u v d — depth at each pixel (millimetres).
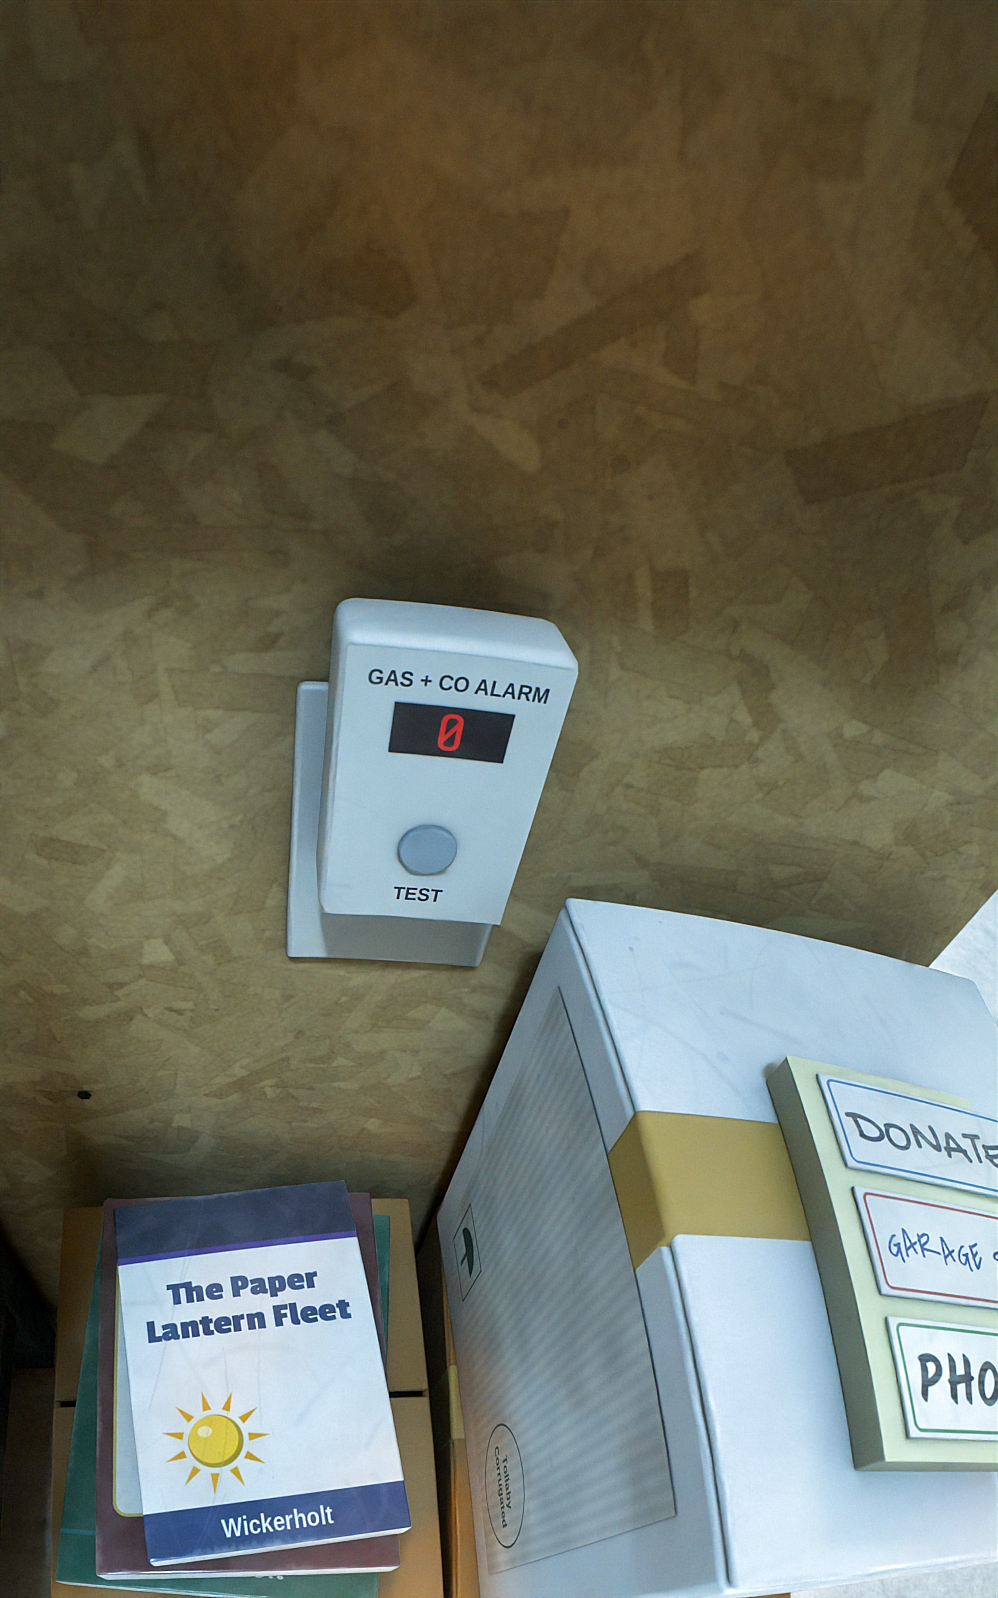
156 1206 418
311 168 60
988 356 65
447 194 63
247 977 344
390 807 212
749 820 228
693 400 95
